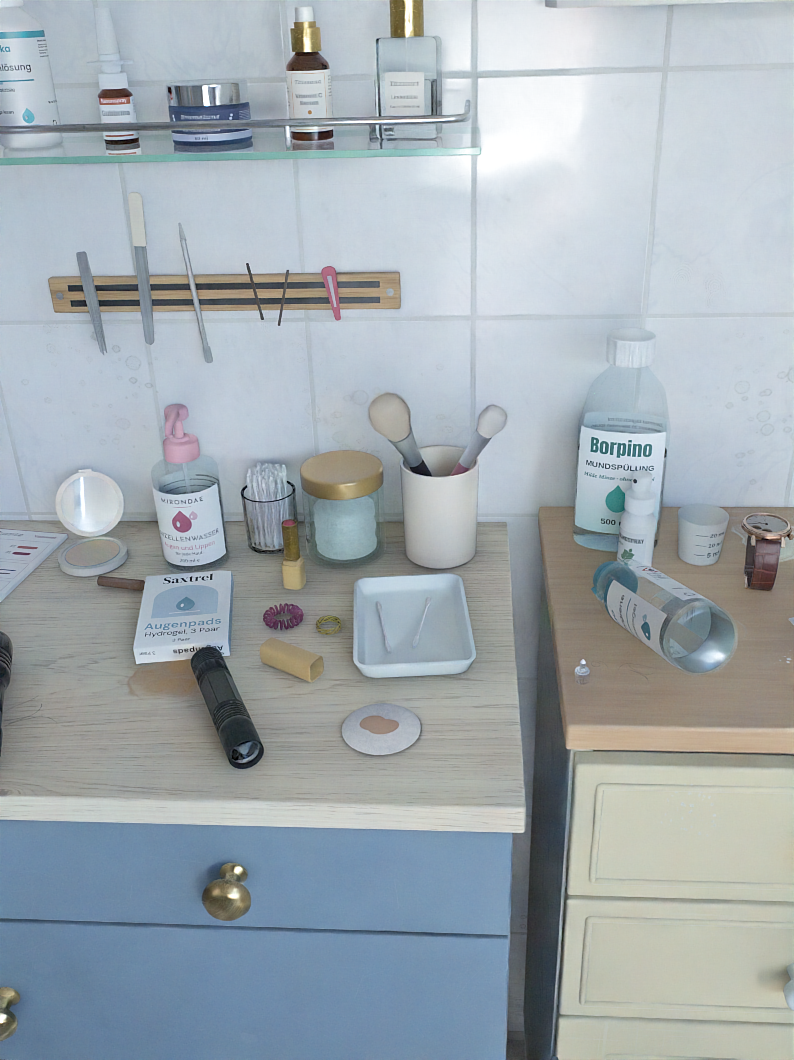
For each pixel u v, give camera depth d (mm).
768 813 704
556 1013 847
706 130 811
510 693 745
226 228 873
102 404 960
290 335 915
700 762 694
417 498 880
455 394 932
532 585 1025
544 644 969
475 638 810
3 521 1022
